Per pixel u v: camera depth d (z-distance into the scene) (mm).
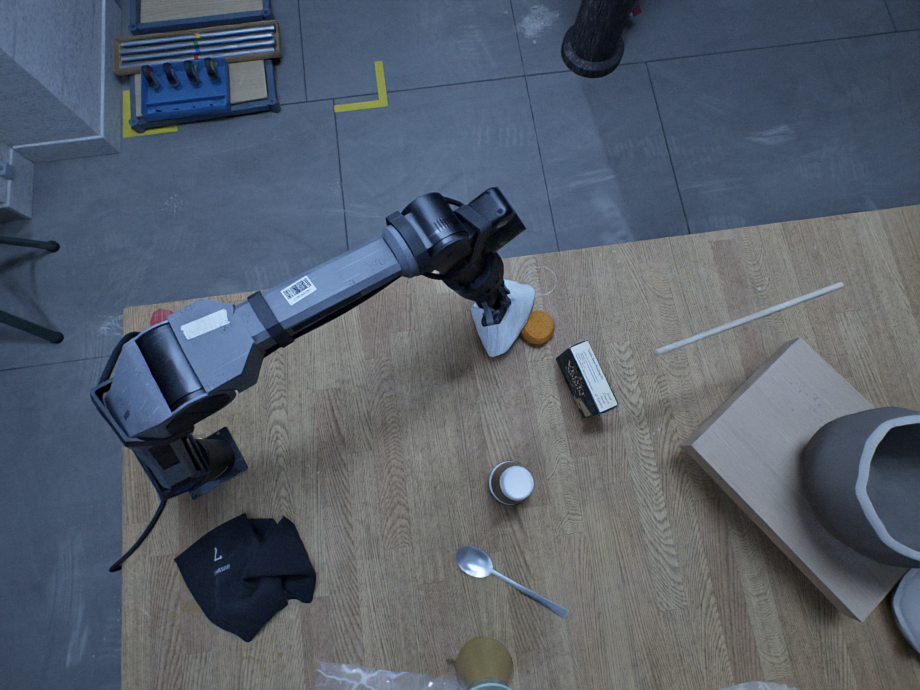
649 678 722
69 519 1525
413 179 1772
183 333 430
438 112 1830
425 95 1845
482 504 773
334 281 458
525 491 674
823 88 1856
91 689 1427
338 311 497
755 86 1857
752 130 1818
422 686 714
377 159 1788
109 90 1774
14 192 1677
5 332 1649
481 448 791
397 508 771
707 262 859
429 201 480
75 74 1622
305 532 763
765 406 711
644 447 792
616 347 826
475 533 764
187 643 730
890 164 1790
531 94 1847
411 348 825
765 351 826
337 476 781
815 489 612
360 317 836
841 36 1905
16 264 1700
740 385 813
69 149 1736
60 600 1477
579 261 858
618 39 1751
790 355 727
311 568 733
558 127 1818
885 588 661
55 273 1693
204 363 425
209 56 1790
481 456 788
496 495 733
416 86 1853
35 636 1456
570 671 724
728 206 1753
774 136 1813
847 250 864
